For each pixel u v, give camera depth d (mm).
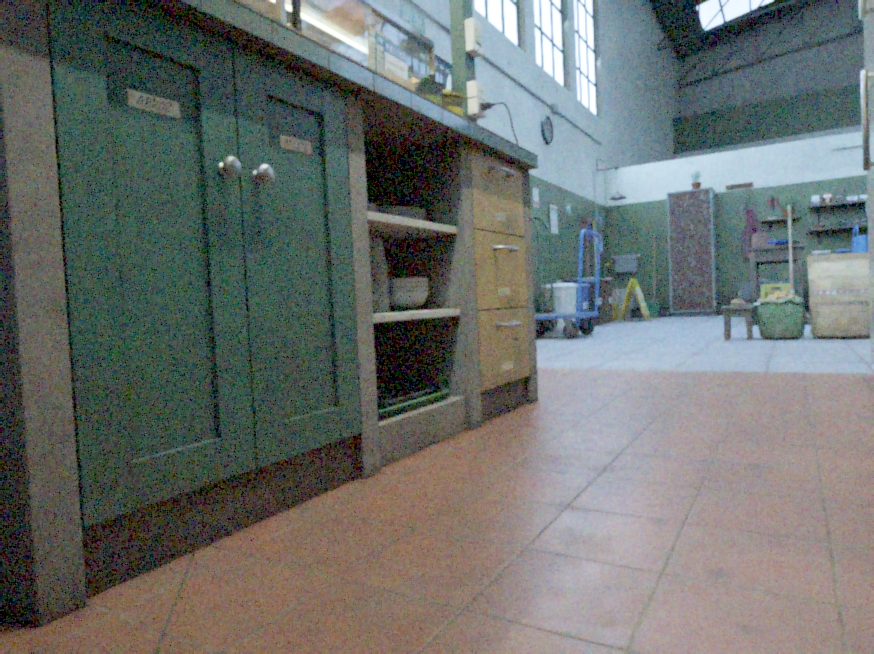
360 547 941
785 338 4230
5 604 781
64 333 774
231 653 665
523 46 6888
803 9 15379
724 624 677
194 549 956
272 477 1102
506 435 1667
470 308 1756
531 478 1259
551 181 7502
